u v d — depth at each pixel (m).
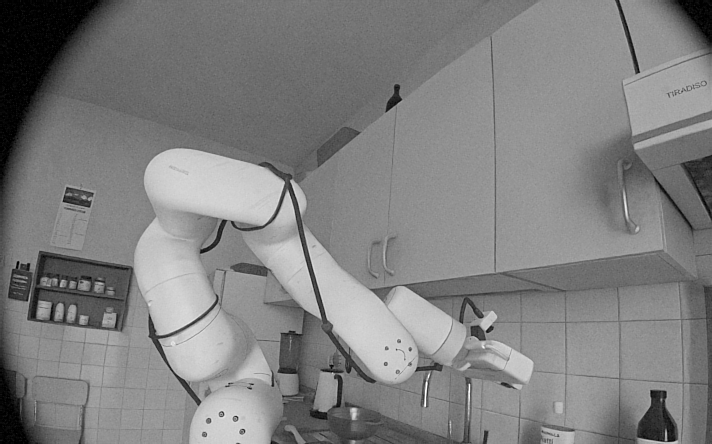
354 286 0.467
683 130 0.414
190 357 0.388
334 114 2.441
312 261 0.479
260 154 3.070
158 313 0.394
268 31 1.724
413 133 1.178
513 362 0.476
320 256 0.489
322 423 1.487
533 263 0.732
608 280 0.800
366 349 0.435
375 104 2.187
